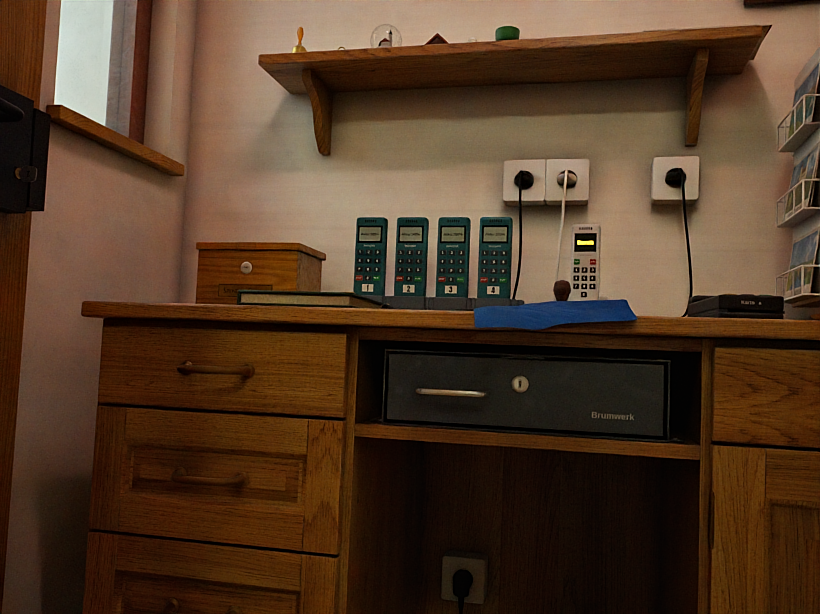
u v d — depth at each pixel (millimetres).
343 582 1015
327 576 1000
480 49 1355
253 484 1035
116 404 1114
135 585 1069
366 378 1077
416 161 1545
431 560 1456
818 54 1162
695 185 1373
